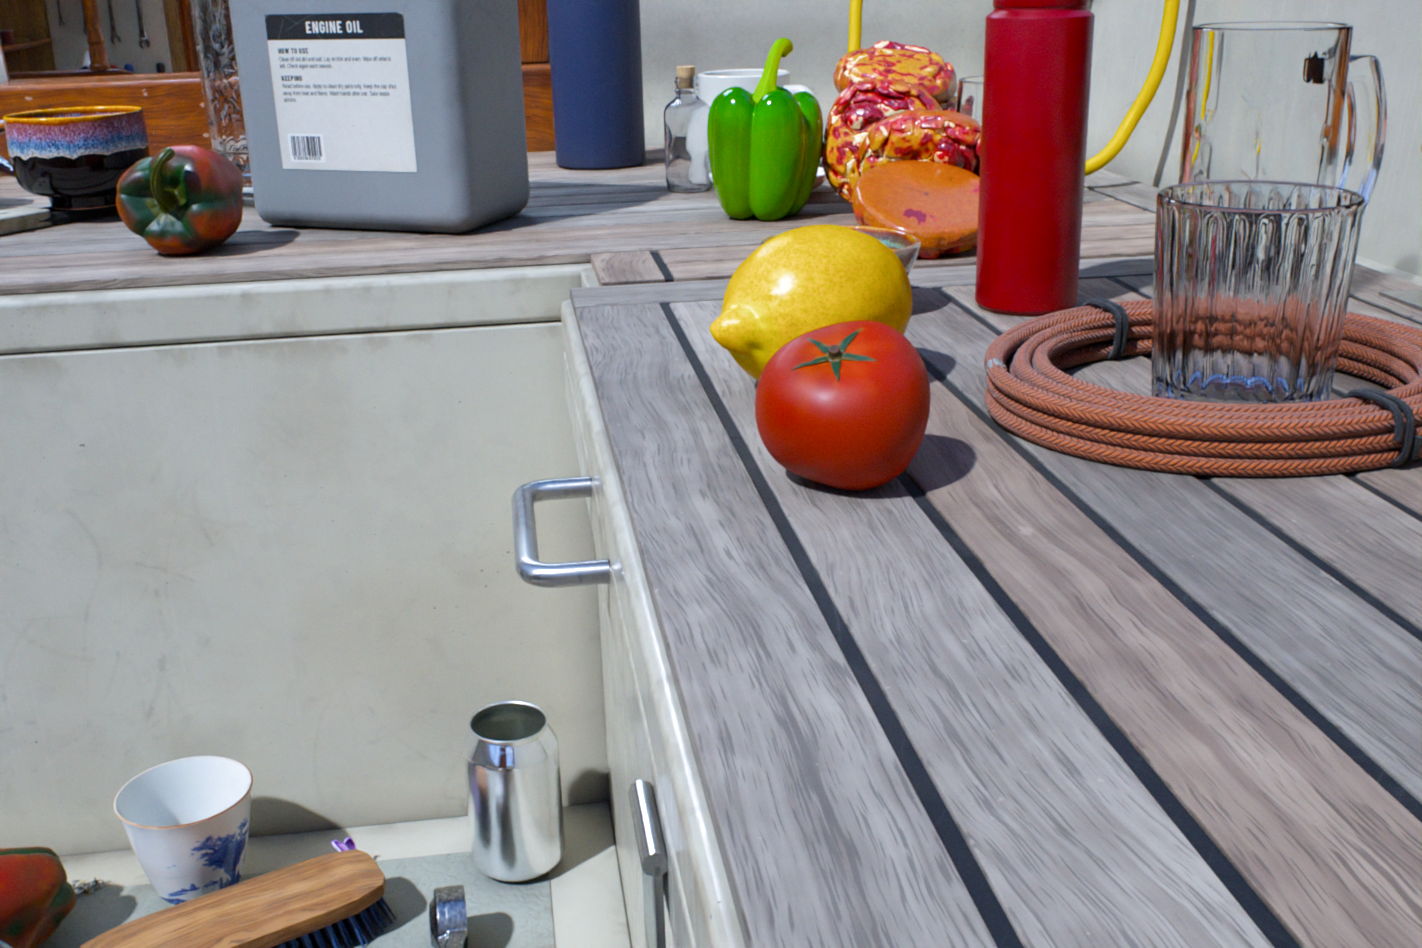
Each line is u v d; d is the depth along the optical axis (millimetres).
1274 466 525
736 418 615
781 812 331
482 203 1043
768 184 1043
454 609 1032
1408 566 451
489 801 976
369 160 1038
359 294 947
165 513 978
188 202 972
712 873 323
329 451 980
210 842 949
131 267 963
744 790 340
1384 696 374
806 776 345
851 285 608
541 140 1498
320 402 967
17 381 934
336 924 944
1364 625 413
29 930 919
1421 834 316
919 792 340
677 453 572
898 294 627
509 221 1094
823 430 501
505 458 999
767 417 516
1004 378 585
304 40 1024
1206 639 407
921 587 447
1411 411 524
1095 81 1338
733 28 1554
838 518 503
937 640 412
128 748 1031
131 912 984
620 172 1330
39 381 936
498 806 975
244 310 940
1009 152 743
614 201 1171
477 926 960
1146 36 1238
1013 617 428
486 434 991
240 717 1036
